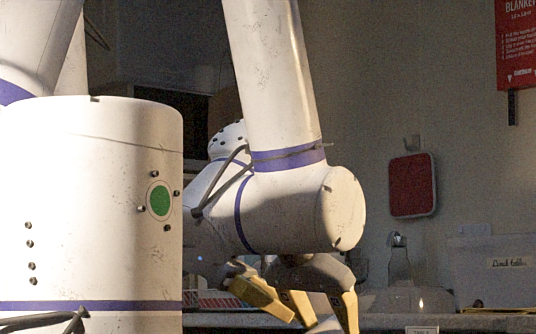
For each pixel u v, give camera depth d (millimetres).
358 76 3547
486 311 2435
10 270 908
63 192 893
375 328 2588
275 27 1262
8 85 1064
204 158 3737
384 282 3385
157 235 918
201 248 1351
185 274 1679
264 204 1302
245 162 1420
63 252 887
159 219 922
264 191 1304
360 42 3552
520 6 2990
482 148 3123
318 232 1266
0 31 1102
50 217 893
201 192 1366
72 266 885
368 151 3484
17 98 1066
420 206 3246
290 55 1272
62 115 902
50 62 1130
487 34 3141
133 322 893
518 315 2214
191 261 1372
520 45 2980
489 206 3088
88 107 902
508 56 3009
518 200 3010
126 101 913
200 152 3729
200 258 1361
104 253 890
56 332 879
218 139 1475
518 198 3011
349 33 3596
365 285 3449
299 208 1273
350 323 1541
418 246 3286
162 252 922
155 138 926
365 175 3487
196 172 3757
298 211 1274
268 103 1274
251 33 1264
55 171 897
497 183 3072
